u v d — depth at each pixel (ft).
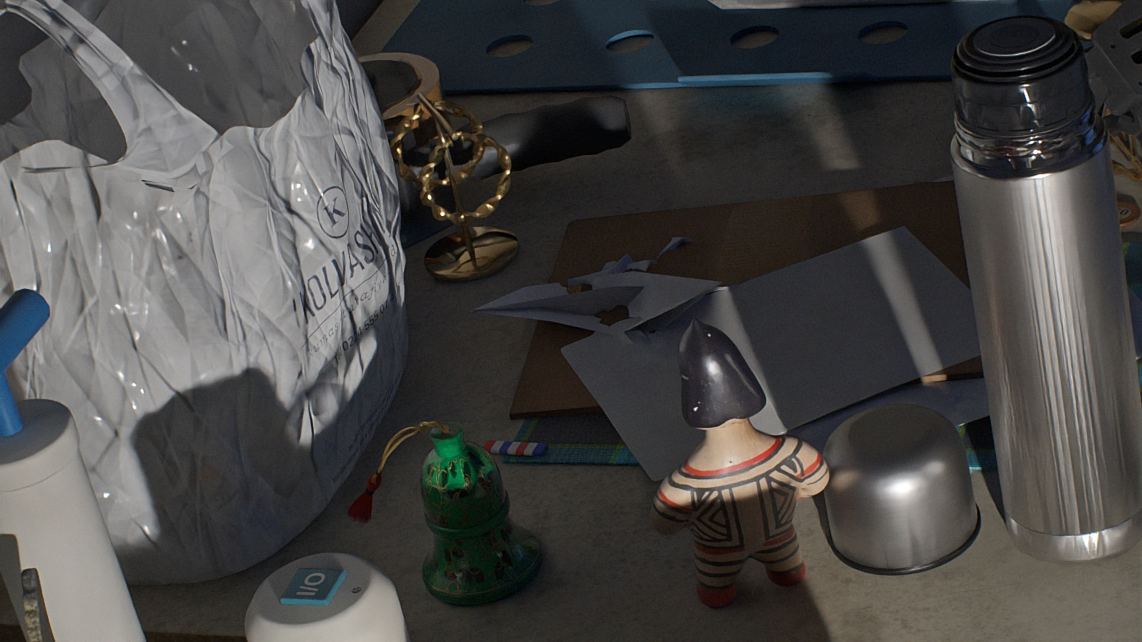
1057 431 4.300
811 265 5.338
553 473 4.963
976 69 4.098
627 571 4.673
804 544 4.637
